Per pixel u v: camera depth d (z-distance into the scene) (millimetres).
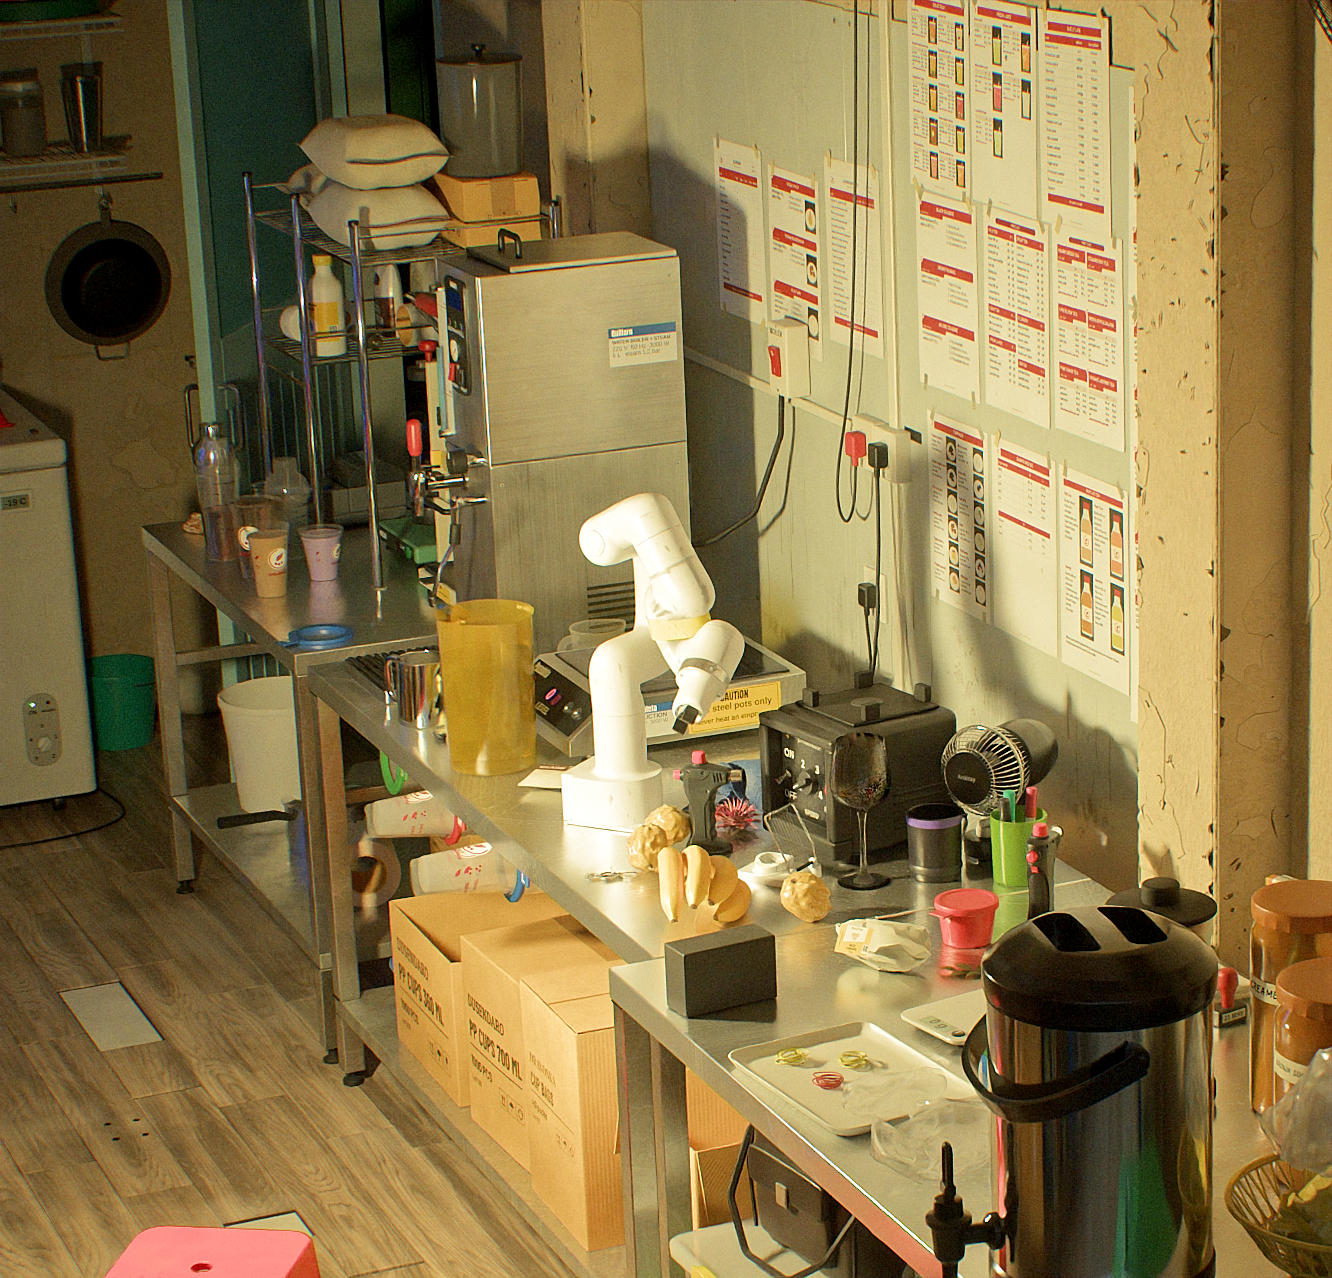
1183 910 4574
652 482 6493
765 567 6762
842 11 6086
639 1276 5253
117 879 8042
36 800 8594
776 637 6765
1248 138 4824
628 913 5358
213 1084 6909
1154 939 4020
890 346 6087
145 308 8984
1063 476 5604
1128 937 4053
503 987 6010
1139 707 5237
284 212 7614
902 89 5921
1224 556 4978
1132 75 5221
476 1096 6226
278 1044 7091
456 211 7105
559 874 5531
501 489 6381
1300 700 5064
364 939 6987
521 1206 5960
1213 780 5076
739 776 5555
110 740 8935
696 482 7016
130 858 8174
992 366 5770
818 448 6454
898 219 6009
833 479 6414
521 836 5706
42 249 8936
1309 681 5034
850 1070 4754
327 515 7614
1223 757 5064
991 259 5717
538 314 6323
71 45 8833
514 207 7103
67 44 8828
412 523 7444
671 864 5302
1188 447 4997
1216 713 5045
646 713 6045
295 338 7617
